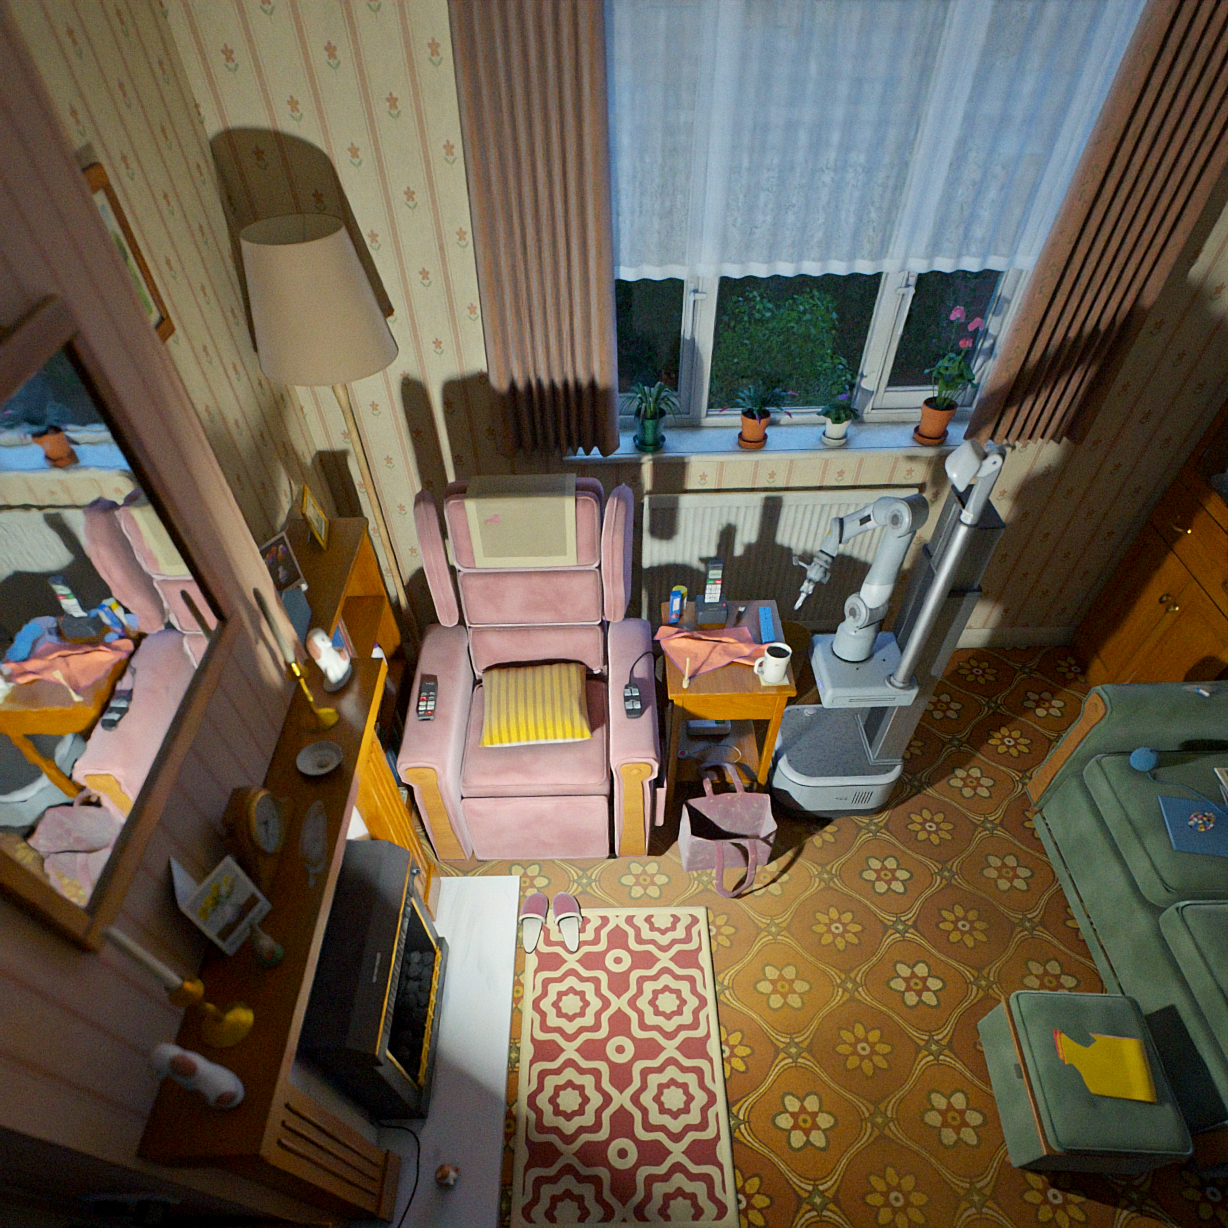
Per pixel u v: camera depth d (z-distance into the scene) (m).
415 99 1.791
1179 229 1.946
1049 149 1.899
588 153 1.812
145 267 1.546
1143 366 2.312
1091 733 2.269
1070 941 2.399
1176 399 2.396
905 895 2.512
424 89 1.777
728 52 1.856
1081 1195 1.960
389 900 1.770
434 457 2.525
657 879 2.569
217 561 1.329
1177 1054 1.978
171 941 1.169
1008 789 2.774
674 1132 2.066
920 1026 2.241
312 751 1.513
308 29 1.693
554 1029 2.249
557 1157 2.033
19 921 0.870
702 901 2.514
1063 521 2.756
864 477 2.603
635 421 2.467
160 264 1.632
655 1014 2.271
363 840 1.842
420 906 2.073
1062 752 2.409
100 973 1.006
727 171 1.932
